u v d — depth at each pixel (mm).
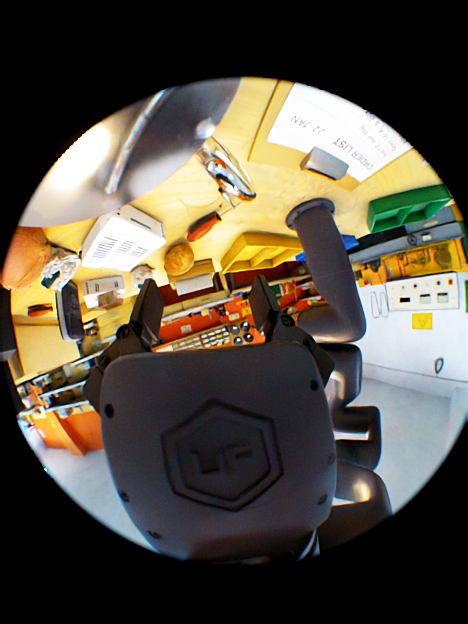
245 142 64
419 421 507
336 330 236
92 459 842
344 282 206
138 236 126
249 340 2243
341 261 200
